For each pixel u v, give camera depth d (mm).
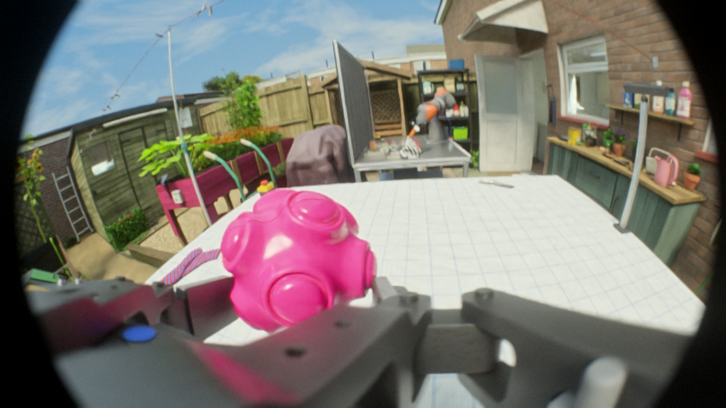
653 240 523
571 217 578
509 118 3119
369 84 3951
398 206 856
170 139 4161
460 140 3702
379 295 62
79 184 2256
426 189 976
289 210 77
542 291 367
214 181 1818
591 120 1494
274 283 67
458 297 418
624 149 1029
